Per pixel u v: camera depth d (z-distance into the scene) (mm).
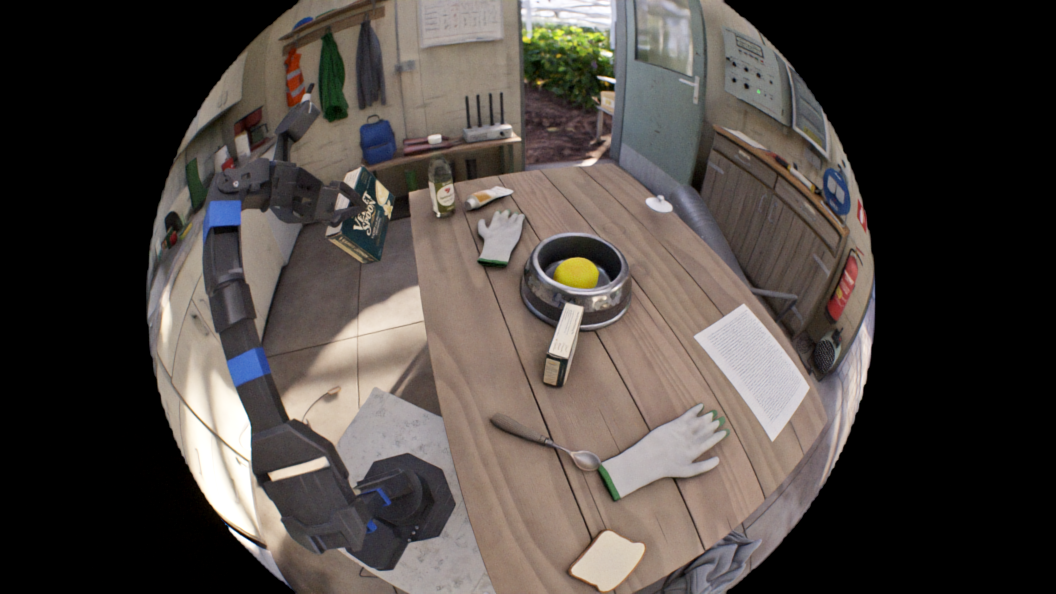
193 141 951
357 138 2131
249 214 1425
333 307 1732
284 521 183
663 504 386
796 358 533
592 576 308
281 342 1548
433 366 585
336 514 204
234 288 210
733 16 840
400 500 505
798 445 384
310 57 1479
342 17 1325
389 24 1549
